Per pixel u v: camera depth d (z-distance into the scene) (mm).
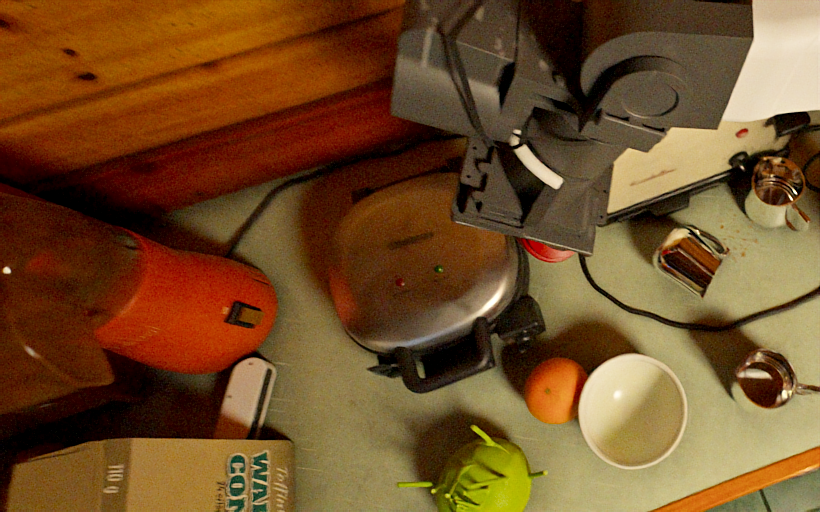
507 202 347
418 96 243
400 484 580
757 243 714
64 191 716
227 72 659
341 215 782
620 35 198
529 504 634
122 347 610
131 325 585
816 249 705
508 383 682
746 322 675
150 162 715
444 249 635
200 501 546
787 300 686
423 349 628
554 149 287
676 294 701
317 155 788
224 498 571
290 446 673
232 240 782
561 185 317
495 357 695
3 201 649
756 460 628
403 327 614
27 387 640
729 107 236
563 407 602
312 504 657
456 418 674
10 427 679
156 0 570
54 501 468
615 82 210
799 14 205
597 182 387
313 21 634
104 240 579
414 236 643
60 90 622
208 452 567
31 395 650
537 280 725
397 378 697
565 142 270
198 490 547
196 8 587
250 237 782
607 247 732
